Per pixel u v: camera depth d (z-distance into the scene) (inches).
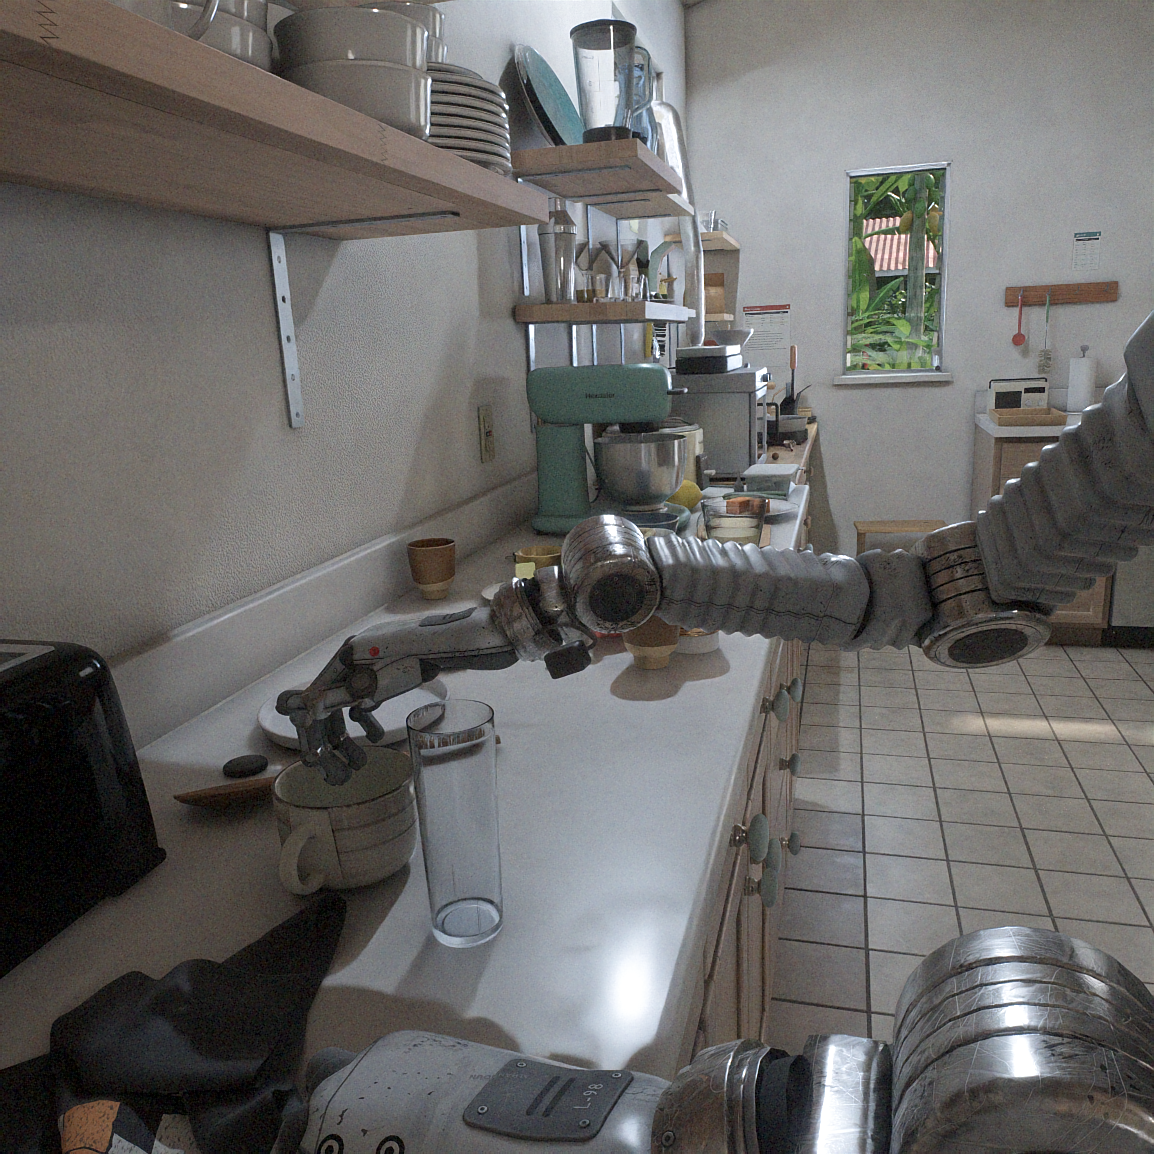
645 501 78.04
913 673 144.09
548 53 91.57
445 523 68.18
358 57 34.94
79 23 20.06
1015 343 160.09
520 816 32.06
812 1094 9.06
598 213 110.96
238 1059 20.54
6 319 33.25
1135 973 75.82
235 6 31.58
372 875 27.52
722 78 165.03
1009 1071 7.33
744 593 26.92
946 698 133.69
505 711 41.34
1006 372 164.48
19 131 26.12
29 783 24.80
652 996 22.95
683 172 138.46
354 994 23.54
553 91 88.79
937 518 173.58
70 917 26.02
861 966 78.30
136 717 38.63
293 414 50.33
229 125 26.65
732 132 166.75
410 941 25.55
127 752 28.42
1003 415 156.97
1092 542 23.83
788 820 88.81
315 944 25.15
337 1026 22.44
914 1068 8.23
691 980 24.62
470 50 72.95
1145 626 145.72
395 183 37.16
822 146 163.45
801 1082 9.24
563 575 28.02
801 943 81.63
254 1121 18.39
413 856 29.84
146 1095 20.09
